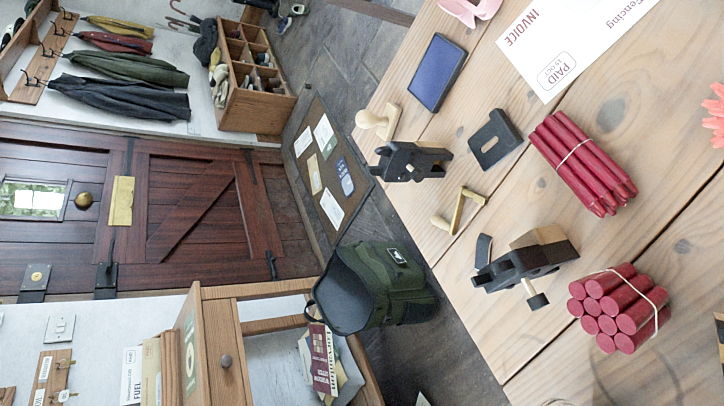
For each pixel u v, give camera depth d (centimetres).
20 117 187.3
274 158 247.1
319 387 117.9
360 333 148.6
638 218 30.7
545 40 43.4
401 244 137.3
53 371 101.7
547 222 37.4
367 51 201.7
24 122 185.6
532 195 39.7
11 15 256.5
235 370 98.0
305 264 180.5
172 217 175.3
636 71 34.1
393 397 125.1
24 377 98.4
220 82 245.5
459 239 45.9
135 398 99.6
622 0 36.7
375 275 120.4
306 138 230.4
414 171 45.1
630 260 30.2
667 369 25.8
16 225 140.9
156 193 186.2
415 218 53.1
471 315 41.3
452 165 50.4
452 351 112.1
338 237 178.7
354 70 207.3
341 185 188.0
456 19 57.1
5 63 194.6
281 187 227.8
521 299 37.1
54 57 234.8
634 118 33.2
